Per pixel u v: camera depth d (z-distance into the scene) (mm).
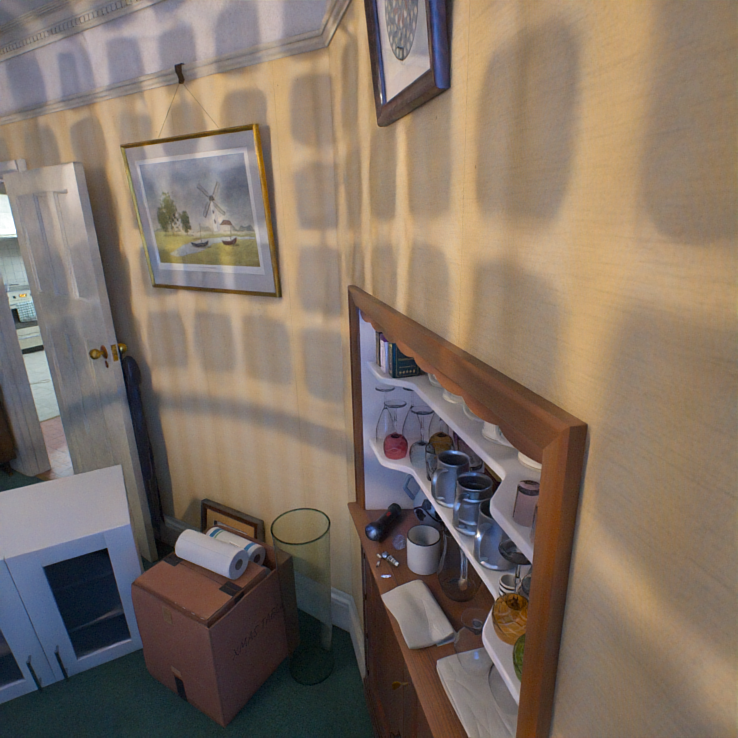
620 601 460
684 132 346
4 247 7029
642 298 398
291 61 1570
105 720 1829
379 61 936
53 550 1677
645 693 439
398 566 1372
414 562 1338
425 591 1253
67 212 2197
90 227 2121
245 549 2010
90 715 1849
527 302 563
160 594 1979
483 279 662
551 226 505
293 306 1852
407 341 974
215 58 1685
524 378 586
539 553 565
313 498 2094
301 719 1813
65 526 1740
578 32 439
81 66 2093
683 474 376
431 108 776
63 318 2504
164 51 1832
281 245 1800
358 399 1523
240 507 2385
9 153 2572
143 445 2409
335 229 1660
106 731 1789
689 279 354
